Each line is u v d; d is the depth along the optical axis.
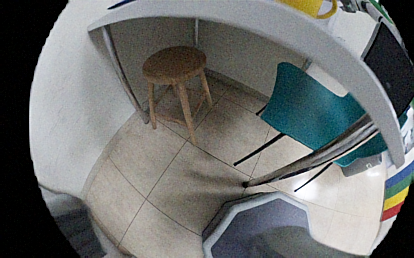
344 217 0.503
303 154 0.819
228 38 0.757
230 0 0.051
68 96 0.205
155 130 0.752
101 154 0.512
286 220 0.353
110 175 0.520
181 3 0.061
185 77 0.417
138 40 0.465
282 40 0.058
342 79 0.050
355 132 0.113
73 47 0.131
